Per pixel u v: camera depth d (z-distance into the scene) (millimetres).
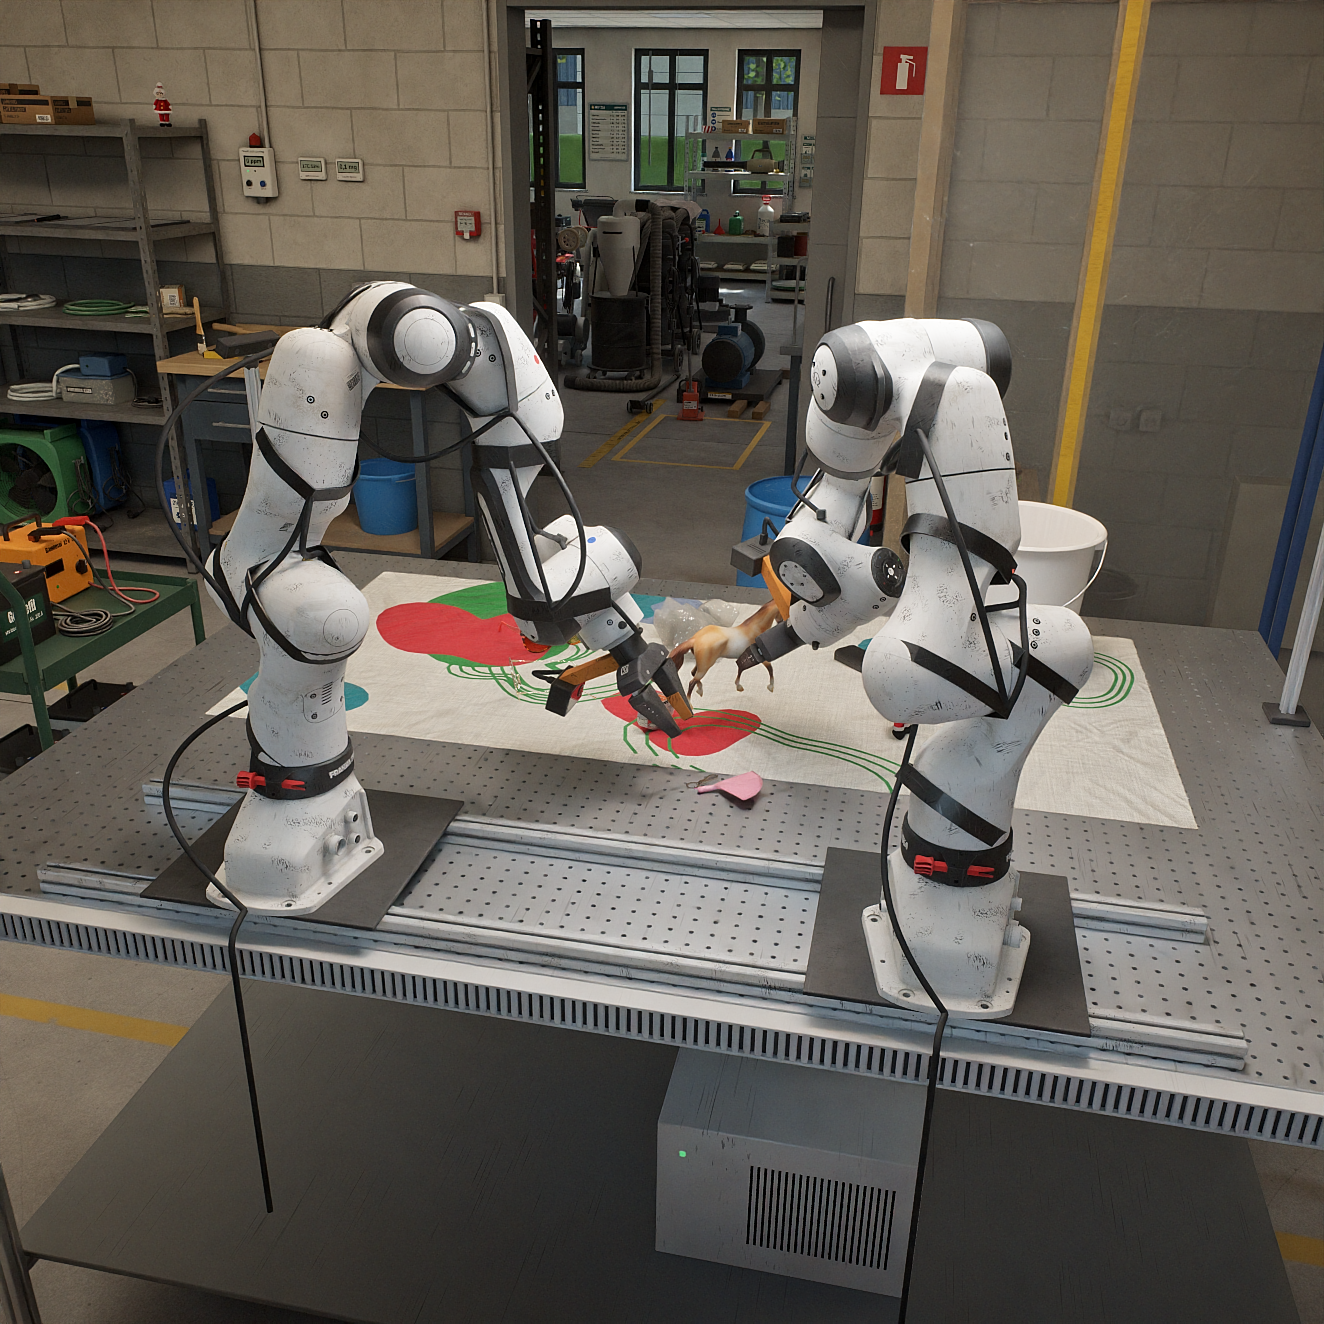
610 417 8066
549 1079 2207
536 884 1557
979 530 1225
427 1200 1959
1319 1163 2361
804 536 1650
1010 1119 2138
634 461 7048
